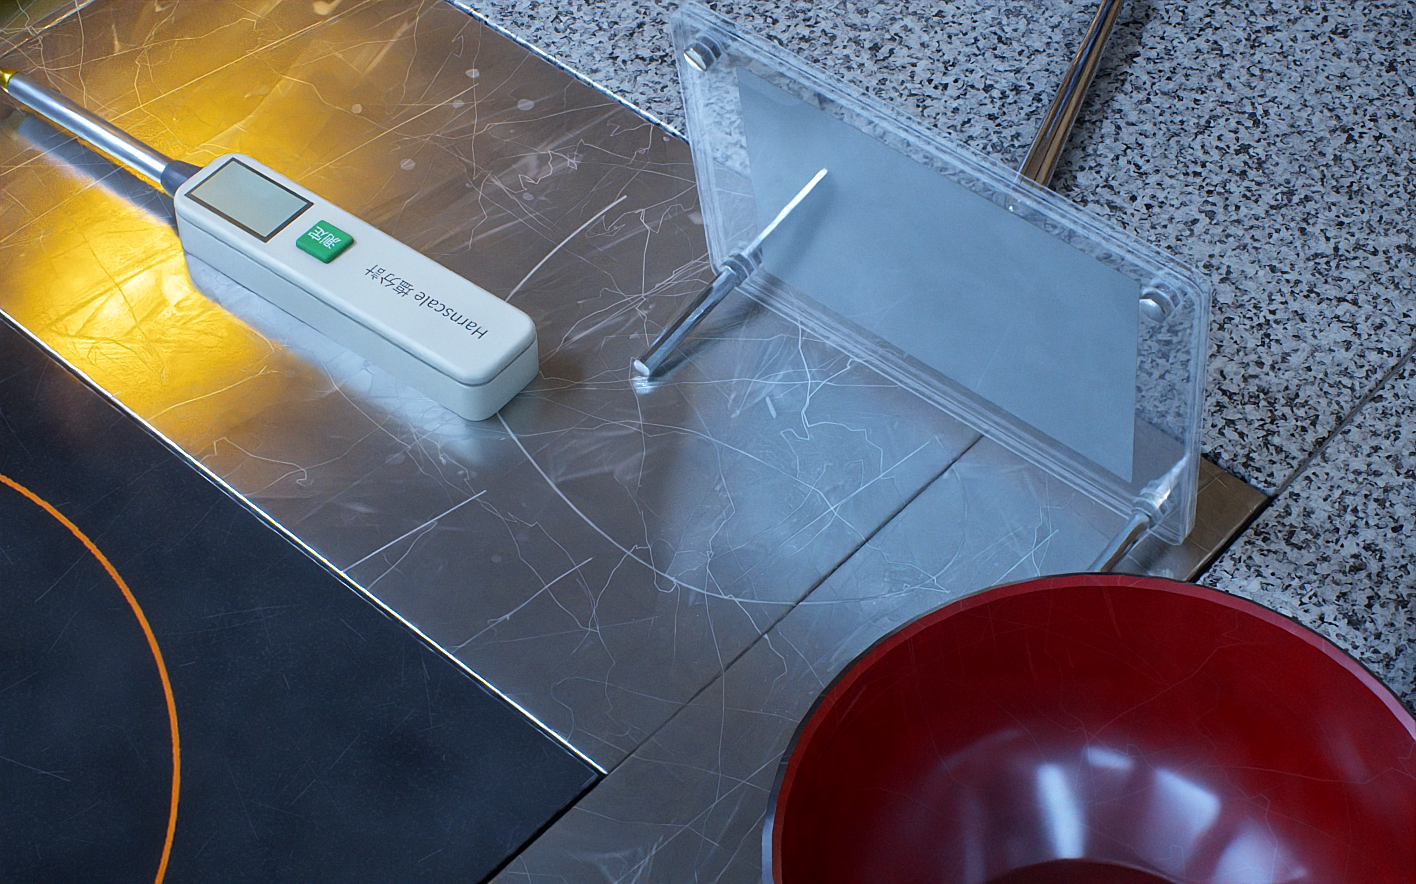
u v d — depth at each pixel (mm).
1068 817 485
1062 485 754
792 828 442
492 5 892
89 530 741
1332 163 844
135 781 685
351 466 757
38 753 690
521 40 881
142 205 828
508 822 678
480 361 759
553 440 764
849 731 457
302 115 855
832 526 744
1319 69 875
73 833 674
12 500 748
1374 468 759
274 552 736
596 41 880
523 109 857
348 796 683
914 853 476
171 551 736
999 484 754
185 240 810
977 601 460
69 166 840
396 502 749
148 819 678
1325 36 886
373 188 833
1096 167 841
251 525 742
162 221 823
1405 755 445
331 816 679
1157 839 484
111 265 810
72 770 687
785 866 436
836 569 735
